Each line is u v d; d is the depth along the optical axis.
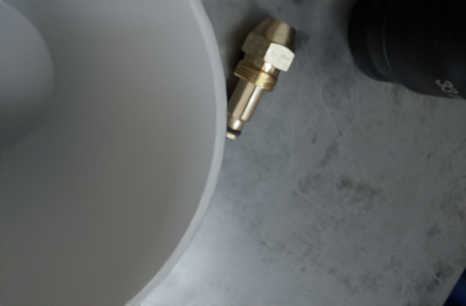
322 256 0.253
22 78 0.171
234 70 0.212
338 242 0.256
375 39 0.218
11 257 0.112
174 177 0.101
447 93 0.201
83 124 0.146
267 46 0.194
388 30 0.206
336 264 0.258
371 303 0.275
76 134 0.148
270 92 0.221
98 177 0.126
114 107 0.130
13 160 0.163
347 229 0.257
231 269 0.231
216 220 0.222
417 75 0.203
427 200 0.278
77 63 0.151
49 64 0.174
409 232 0.277
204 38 0.086
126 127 0.123
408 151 0.265
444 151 0.277
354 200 0.255
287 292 0.248
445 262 0.295
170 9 0.090
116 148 0.125
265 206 0.232
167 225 0.096
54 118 0.168
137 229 0.102
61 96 0.168
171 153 0.103
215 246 0.224
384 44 0.210
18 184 0.146
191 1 0.084
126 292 0.091
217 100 0.089
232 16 0.207
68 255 0.108
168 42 0.097
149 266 0.093
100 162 0.129
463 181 0.288
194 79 0.094
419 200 0.276
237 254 0.230
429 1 0.189
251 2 0.209
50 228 0.120
